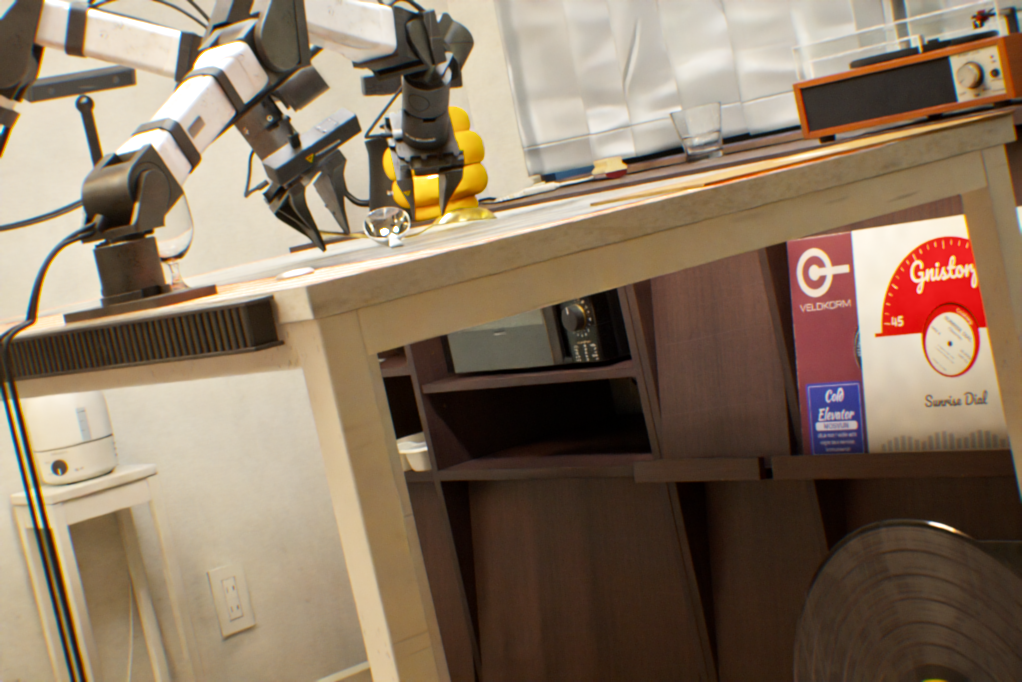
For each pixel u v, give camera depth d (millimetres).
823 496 2947
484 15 4038
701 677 3222
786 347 2922
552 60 3917
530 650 3564
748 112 3521
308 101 2545
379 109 4007
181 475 3702
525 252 1889
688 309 3096
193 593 3702
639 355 3168
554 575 3502
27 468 3529
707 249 2040
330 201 2588
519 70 3939
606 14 3797
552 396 3815
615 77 3807
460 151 2556
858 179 2163
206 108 2158
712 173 2551
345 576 3894
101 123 3652
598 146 3822
